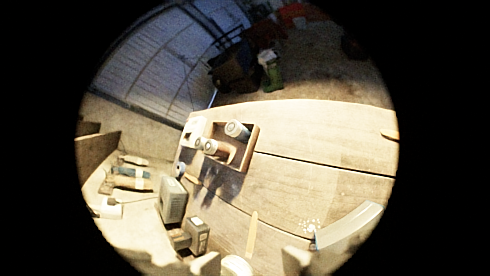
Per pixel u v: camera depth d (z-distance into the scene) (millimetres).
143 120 1058
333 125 130
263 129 215
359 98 505
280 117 199
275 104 214
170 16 700
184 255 172
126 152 780
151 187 436
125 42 434
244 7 1869
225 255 164
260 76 1316
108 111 618
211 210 233
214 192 244
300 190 139
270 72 886
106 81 491
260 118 228
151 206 346
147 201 362
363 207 56
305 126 163
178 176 384
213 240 198
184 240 165
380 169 58
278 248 118
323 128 141
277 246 121
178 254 167
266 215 157
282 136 186
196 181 294
